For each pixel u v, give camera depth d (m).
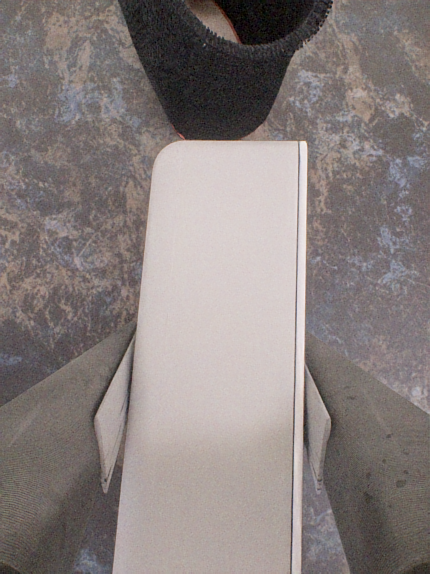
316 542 0.157
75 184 0.196
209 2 0.206
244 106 0.154
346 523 0.076
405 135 0.189
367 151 0.189
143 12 0.116
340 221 0.183
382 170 0.187
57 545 0.066
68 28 0.216
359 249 0.180
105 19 0.215
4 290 0.188
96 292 0.184
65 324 0.182
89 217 0.192
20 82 0.211
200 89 0.133
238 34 0.197
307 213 0.185
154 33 0.118
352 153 0.189
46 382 0.098
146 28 0.121
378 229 0.181
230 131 0.175
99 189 0.195
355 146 0.190
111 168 0.197
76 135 0.202
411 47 0.199
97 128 0.202
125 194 0.193
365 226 0.182
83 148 0.200
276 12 0.157
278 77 0.147
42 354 0.180
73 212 0.193
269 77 0.137
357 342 0.171
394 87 0.195
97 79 0.208
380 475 0.071
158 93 0.160
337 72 0.199
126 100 0.204
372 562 0.064
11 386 0.178
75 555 0.075
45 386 0.096
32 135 0.204
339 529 0.080
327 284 0.177
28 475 0.069
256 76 0.128
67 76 0.209
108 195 0.194
